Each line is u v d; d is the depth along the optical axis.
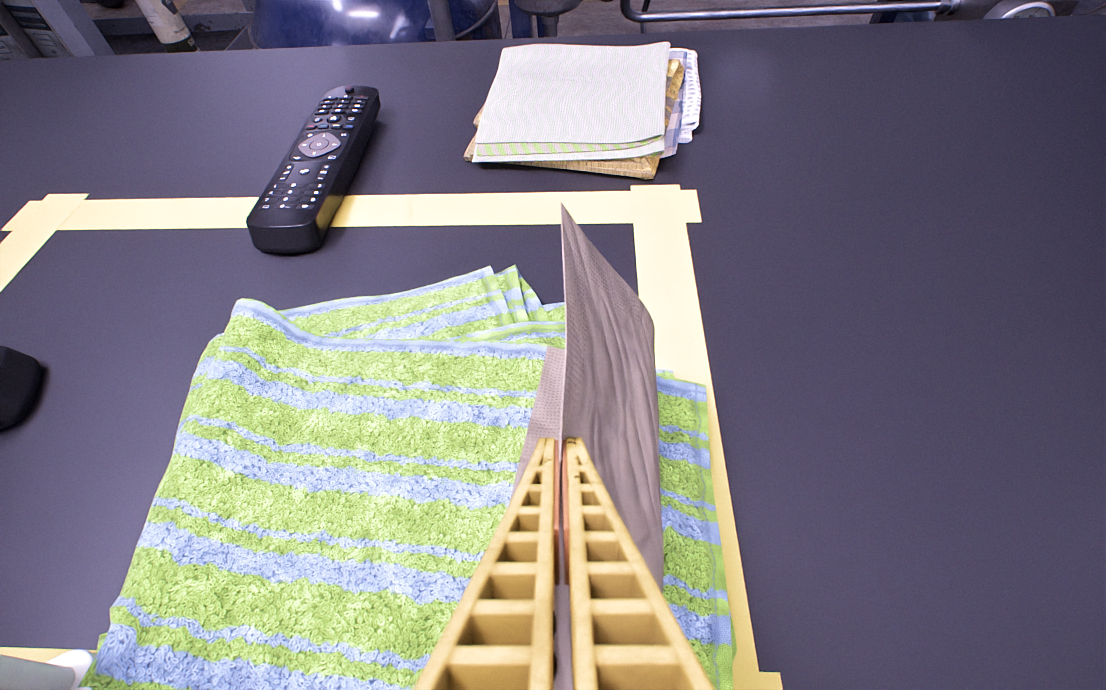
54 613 0.244
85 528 0.268
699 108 0.439
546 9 0.684
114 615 0.200
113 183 0.448
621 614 0.079
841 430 0.275
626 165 0.402
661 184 0.404
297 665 0.196
